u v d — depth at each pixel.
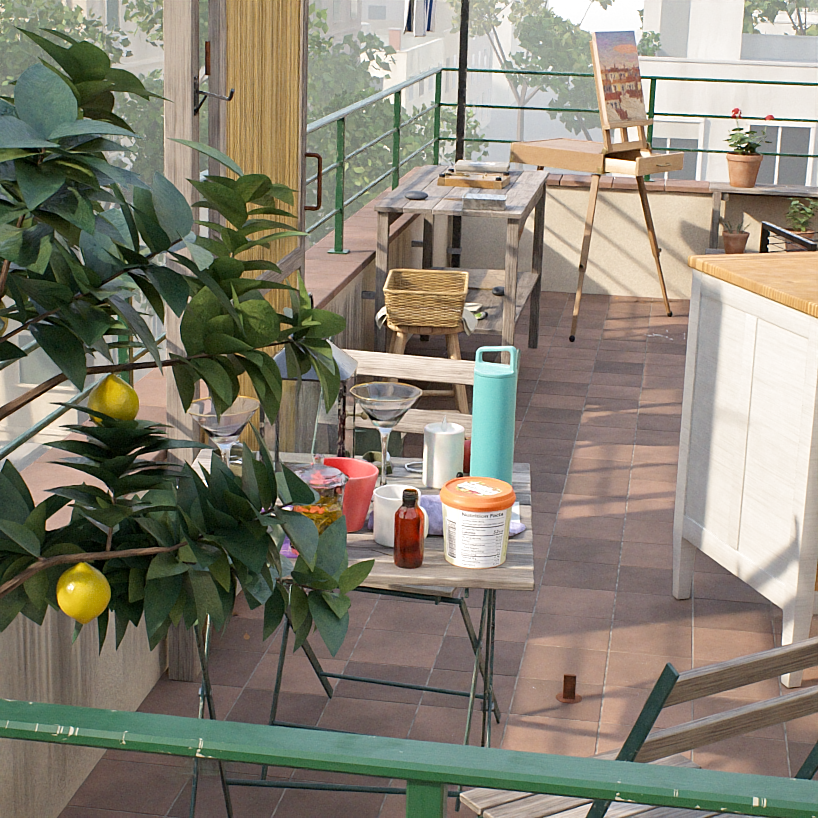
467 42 8.029
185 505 1.776
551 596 4.445
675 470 5.553
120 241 1.419
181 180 3.578
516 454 5.676
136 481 1.737
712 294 4.157
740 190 7.853
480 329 6.050
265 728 1.304
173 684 3.856
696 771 1.256
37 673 3.104
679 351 7.200
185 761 3.498
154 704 3.753
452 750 1.277
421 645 4.111
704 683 2.037
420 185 6.496
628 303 8.144
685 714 3.782
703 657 4.090
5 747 2.973
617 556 4.752
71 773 3.330
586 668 4.008
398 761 1.259
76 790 3.367
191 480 1.804
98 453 1.782
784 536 3.901
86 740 1.293
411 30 5.820
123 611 1.899
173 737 1.285
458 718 3.729
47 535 1.853
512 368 2.795
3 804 2.983
